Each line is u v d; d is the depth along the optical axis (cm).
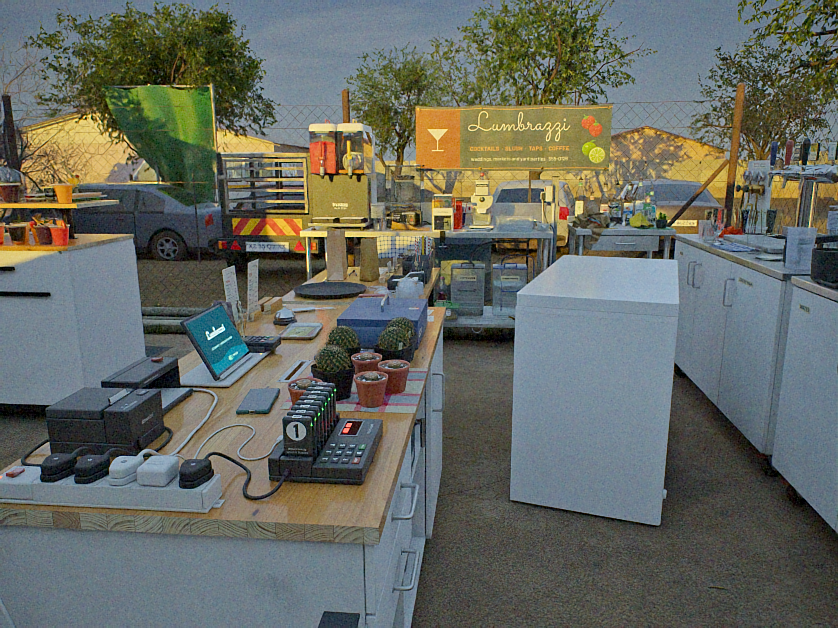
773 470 279.1
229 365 174.5
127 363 373.2
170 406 150.1
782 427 253.1
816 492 226.4
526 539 233.9
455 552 226.2
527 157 506.8
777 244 323.5
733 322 305.2
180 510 105.8
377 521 103.0
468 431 329.6
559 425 245.6
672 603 199.4
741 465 291.2
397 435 136.0
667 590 205.6
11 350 333.0
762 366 272.4
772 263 278.4
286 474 113.8
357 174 473.7
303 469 114.8
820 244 274.0
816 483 226.5
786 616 193.5
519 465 254.8
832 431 216.7
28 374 335.0
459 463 294.0
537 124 500.9
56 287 322.8
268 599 108.6
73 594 112.2
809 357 233.0
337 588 106.8
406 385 166.7
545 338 240.5
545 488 253.0
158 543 108.3
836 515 213.3
